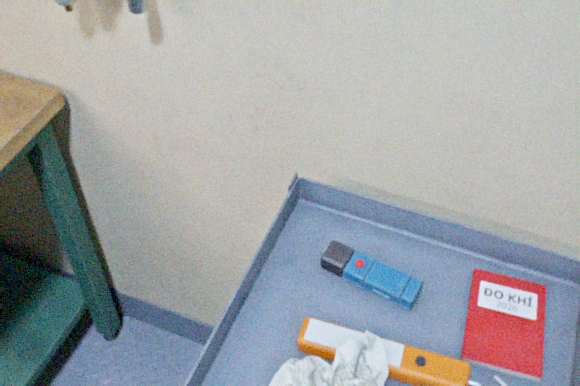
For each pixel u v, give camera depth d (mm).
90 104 1296
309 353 927
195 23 1051
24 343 1619
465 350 926
